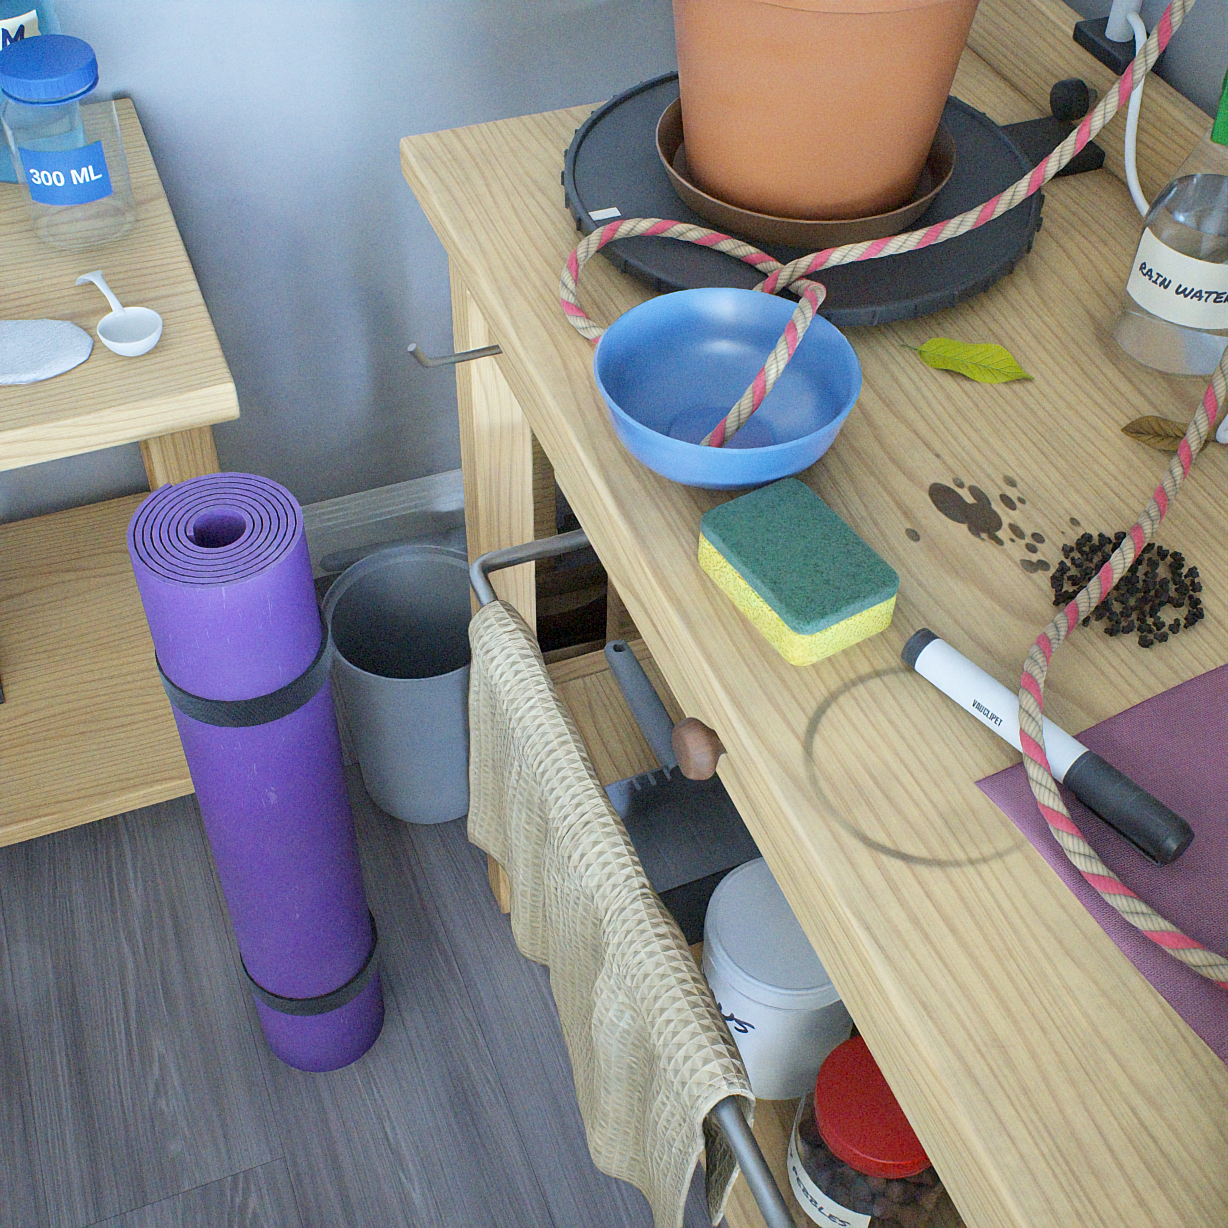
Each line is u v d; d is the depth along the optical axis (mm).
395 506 1795
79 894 1518
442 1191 1322
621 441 724
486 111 1506
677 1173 795
